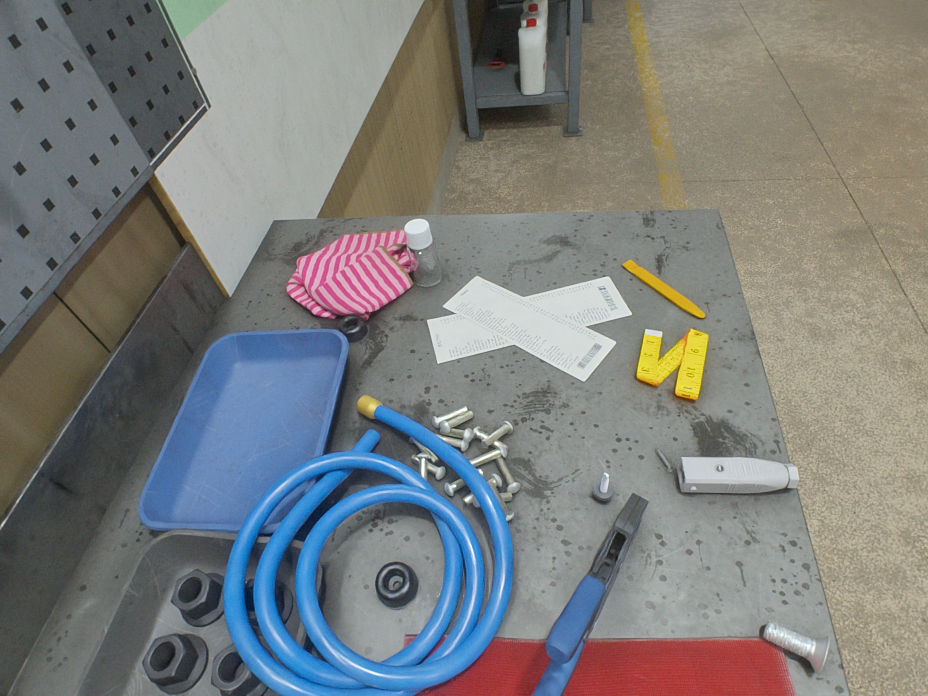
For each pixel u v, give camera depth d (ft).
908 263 5.814
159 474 1.789
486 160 8.224
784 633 1.312
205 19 2.273
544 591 1.510
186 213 2.199
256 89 2.680
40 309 1.709
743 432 1.740
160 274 2.241
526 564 1.564
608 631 1.423
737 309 2.074
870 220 6.324
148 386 2.047
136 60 1.906
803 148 7.414
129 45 1.871
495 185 7.762
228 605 1.384
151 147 1.995
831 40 9.410
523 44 7.552
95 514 1.810
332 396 1.889
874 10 10.017
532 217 2.604
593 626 1.351
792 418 4.816
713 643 1.365
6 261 1.467
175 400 2.147
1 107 1.436
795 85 8.541
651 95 8.882
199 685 1.453
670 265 2.274
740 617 1.401
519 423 1.874
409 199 5.932
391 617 1.517
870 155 7.130
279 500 1.609
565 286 2.274
